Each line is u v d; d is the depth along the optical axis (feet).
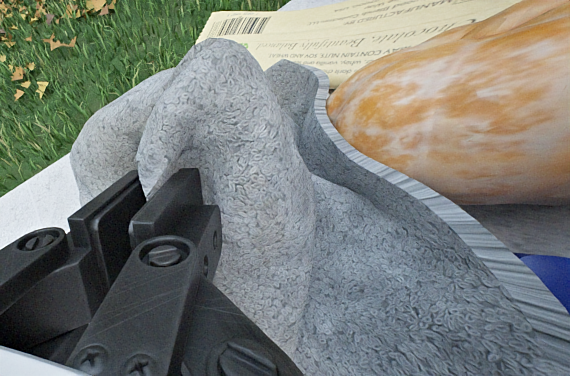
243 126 0.256
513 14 0.399
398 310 0.348
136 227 0.207
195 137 0.284
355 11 0.621
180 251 0.189
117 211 0.257
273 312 0.314
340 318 0.380
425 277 0.345
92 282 0.235
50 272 0.209
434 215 0.334
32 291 0.212
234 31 0.729
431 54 0.377
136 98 0.338
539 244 0.433
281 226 0.284
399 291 0.354
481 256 0.312
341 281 0.388
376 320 0.358
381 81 0.387
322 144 0.427
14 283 0.185
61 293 0.220
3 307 0.179
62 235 0.224
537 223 0.442
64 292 0.221
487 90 0.341
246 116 0.250
